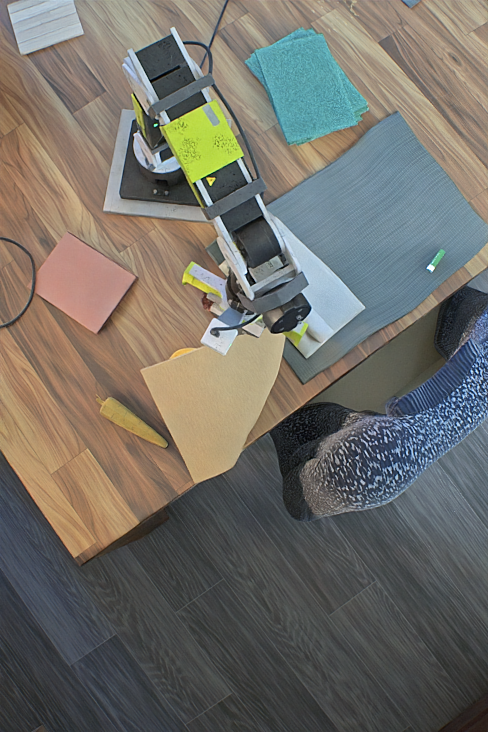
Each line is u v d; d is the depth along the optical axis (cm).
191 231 133.2
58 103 137.6
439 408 121.8
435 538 198.3
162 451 127.2
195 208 132.6
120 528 125.2
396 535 198.6
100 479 126.6
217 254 132.2
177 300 131.3
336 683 192.5
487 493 200.0
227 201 93.5
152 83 88.1
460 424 121.9
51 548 199.0
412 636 194.2
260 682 192.8
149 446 127.4
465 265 131.7
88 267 130.9
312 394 128.5
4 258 132.9
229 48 139.0
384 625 194.8
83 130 136.6
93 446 127.5
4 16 141.0
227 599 196.5
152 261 132.4
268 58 135.8
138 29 139.9
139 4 140.9
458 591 195.9
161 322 130.7
